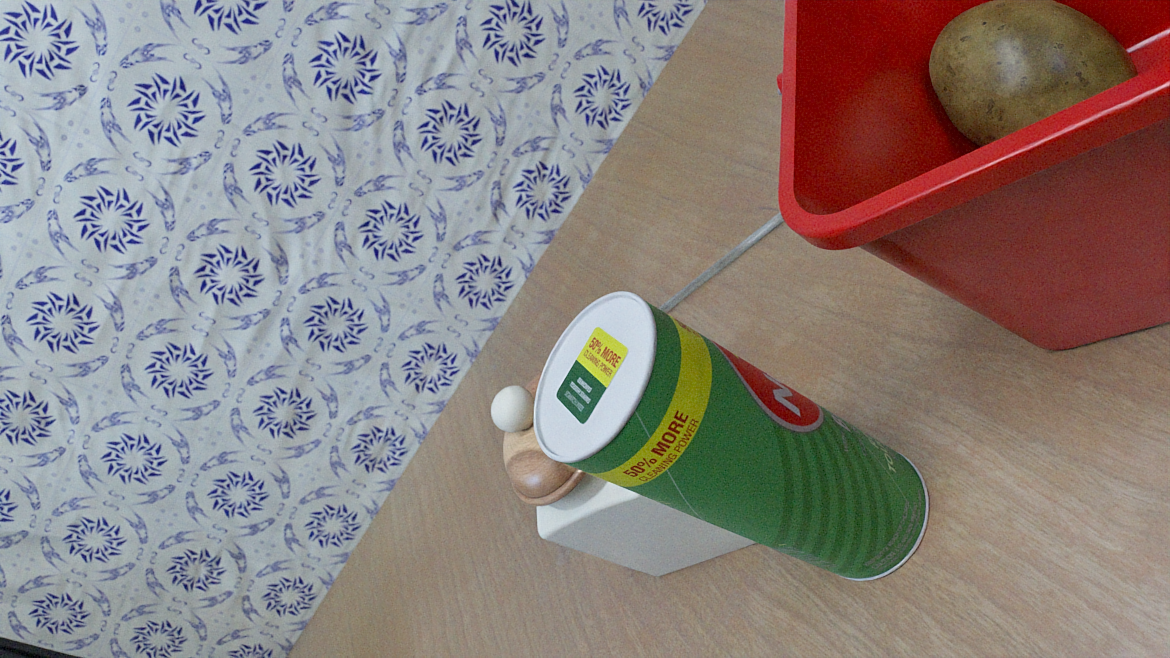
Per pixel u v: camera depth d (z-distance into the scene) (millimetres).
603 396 258
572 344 291
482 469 685
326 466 796
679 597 428
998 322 295
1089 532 273
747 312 489
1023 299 271
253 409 743
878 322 400
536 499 378
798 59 292
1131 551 258
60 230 617
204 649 837
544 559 549
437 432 802
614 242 671
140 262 651
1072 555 274
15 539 708
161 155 622
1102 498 274
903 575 327
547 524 402
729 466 265
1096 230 227
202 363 706
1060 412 301
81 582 752
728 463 264
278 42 619
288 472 784
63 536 725
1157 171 198
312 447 782
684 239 584
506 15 674
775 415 276
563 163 750
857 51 323
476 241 752
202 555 788
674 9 724
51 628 760
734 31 662
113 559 754
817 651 344
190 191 642
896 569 331
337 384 763
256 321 709
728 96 623
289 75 633
